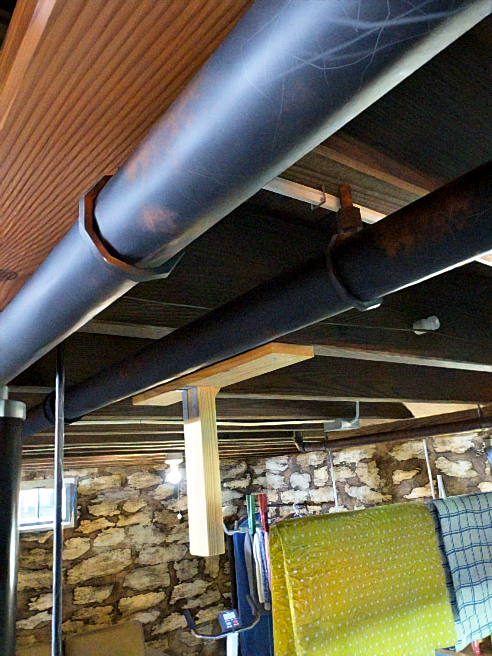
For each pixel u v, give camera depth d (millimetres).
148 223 228
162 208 217
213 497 979
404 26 133
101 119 238
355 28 136
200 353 502
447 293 1176
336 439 2564
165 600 4643
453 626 1255
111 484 4620
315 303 381
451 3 126
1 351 420
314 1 138
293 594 1028
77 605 4205
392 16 131
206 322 486
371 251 333
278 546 1101
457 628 1339
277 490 5501
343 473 4784
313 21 140
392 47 139
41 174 275
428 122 447
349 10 134
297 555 1063
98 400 704
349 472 4739
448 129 466
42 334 364
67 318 333
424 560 1280
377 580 1177
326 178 378
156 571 4657
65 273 291
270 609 4529
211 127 179
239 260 827
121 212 233
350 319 950
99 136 250
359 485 4635
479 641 3266
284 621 1058
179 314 732
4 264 377
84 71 210
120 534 4555
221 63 169
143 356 585
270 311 413
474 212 280
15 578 486
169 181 205
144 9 185
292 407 1973
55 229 334
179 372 553
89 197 257
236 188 198
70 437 2274
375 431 2542
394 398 1679
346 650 1067
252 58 158
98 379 686
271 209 905
